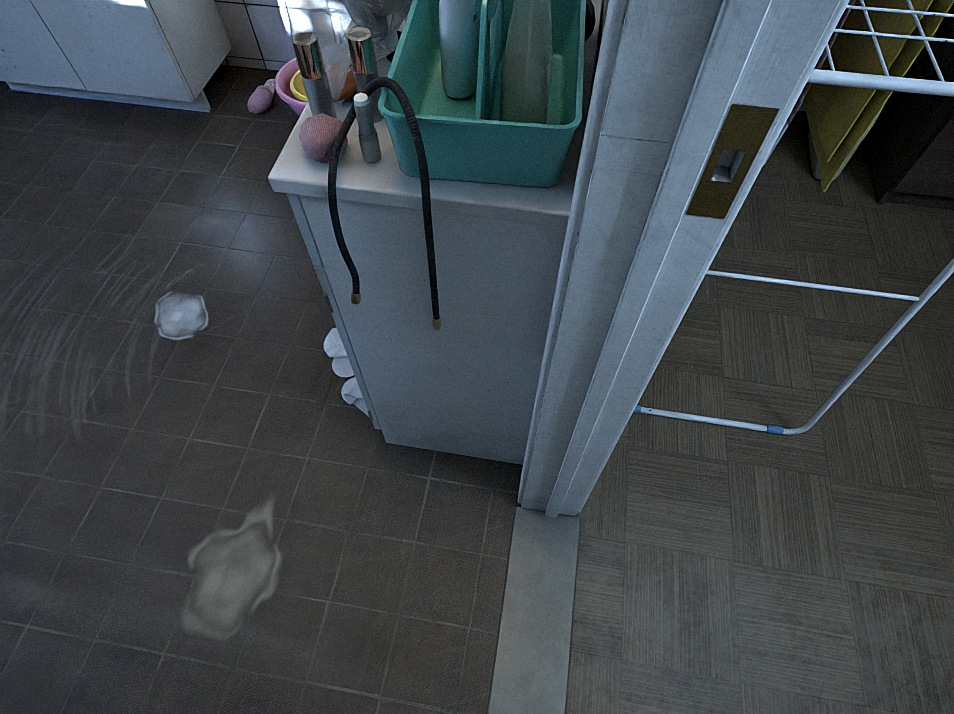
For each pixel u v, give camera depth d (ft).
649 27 1.264
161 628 3.922
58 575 4.102
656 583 4.077
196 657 3.829
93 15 5.824
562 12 2.571
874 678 3.769
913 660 3.824
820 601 4.016
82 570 4.121
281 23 6.769
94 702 3.694
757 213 6.003
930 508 4.363
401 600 4.021
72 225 5.902
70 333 5.198
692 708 3.679
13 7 5.901
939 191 5.755
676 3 1.214
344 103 2.545
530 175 2.196
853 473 4.509
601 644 3.872
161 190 6.175
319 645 3.869
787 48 1.253
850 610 3.986
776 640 3.886
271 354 5.083
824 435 4.679
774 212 6.011
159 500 4.391
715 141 1.473
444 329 3.067
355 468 4.526
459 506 4.368
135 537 4.242
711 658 3.829
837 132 3.915
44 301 5.388
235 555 4.176
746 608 3.991
